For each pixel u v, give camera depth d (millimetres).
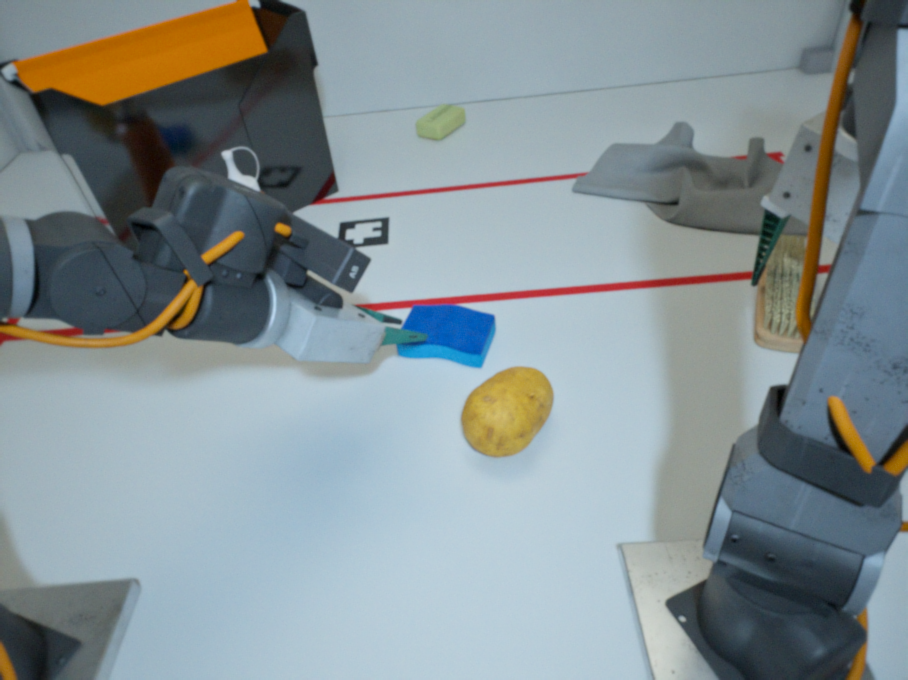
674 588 486
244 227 412
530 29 1161
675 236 854
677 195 895
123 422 692
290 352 475
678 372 672
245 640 505
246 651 498
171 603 533
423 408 667
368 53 1182
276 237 481
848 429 292
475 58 1192
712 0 1138
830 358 285
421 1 1126
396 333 589
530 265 836
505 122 1165
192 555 565
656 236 858
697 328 719
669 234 859
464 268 844
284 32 854
